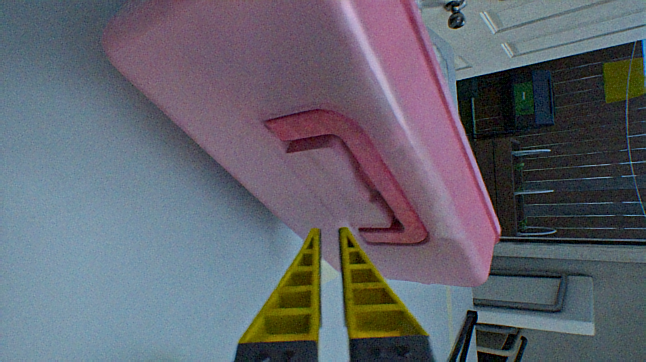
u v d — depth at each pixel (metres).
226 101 0.217
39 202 0.270
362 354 0.124
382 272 0.363
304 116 0.208
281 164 0.354
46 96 0.278
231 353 0.404
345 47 0.160
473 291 1.568
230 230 0.412
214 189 0.398
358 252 0.172
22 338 0.258
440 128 0.227
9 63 0.261
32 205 0.267
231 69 0.193
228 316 0.403
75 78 0.294
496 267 1.877
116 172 0.316
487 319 1.306
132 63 0.215
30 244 0.265
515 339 1.537
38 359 0.265
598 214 4.179
